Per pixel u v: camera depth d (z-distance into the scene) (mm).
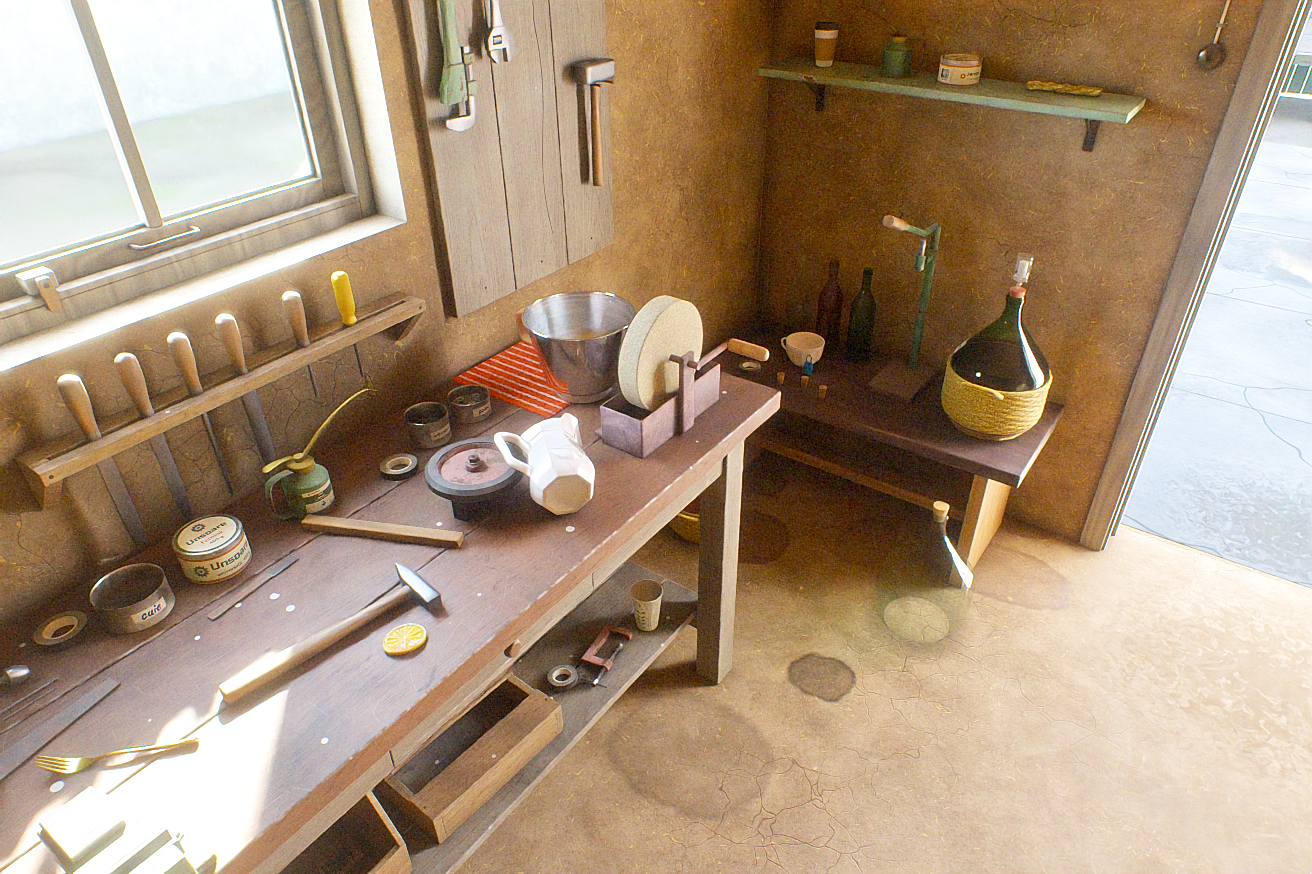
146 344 1344
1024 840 1889
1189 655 2321
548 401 1802
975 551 2531
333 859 1586
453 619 1292
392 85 1552
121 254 1382
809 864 1847
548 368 1738
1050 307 2425
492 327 1968
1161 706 2184
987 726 2137
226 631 1275
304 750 1104
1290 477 2978
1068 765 2044
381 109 1565
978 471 2284
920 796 1979
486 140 1745
